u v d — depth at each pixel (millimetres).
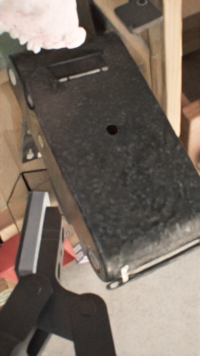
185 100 734
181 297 937
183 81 1165
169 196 321
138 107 347
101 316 119
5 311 120
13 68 342
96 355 110
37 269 136
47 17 258
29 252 136
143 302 947
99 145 325
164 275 965
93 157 320
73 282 993
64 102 333
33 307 121
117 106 343
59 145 318
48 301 124
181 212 318
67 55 353
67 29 283
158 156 333
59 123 325
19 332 115
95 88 345
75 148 320
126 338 918
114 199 310
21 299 123
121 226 303
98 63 355
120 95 348
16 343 109
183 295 938
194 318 912
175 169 332
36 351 130
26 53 346
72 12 282
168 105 573
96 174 315
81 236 323
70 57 352
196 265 962
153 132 341
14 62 339
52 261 138
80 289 984
